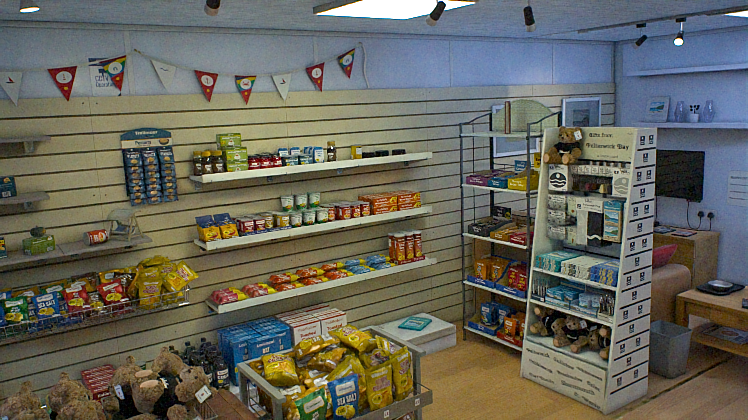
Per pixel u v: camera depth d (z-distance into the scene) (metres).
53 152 3.322
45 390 3.438
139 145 3.558
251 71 3.921
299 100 4.115
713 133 5.314
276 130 4.046
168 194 3.638
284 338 3.907
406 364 2.398
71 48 3.330
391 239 4.530
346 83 4.327
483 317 4.727
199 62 3.728
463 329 4.737
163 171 3.609
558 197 3.941
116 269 3.568
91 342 3.558
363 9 3.065
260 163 3.780
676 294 4.314
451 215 5.008
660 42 5.600
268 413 2.251
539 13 3.750
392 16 3.357
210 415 1.954
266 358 2.364
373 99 4.448
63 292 3.279
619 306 3.507
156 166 3.580
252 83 3.911
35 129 3.261
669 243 5.343
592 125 5.880
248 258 4.039
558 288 3.927
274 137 4.058
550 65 5.495
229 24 3.655
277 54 4.008
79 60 3.358
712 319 4.090
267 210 4.076
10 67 3.181
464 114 4.960
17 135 3.218
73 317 3.241
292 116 4.100
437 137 4.828
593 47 5.802
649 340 4.036
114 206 3.531
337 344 2.575
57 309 3.209
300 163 3.918
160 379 1.938
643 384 3.748
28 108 3.232
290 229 3.906
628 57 5.880
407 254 4.527
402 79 4.596
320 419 2.120
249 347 3.727
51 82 3.295
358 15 3.264
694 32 5.324
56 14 3.038
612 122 6.071
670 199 5.715
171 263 3.720
